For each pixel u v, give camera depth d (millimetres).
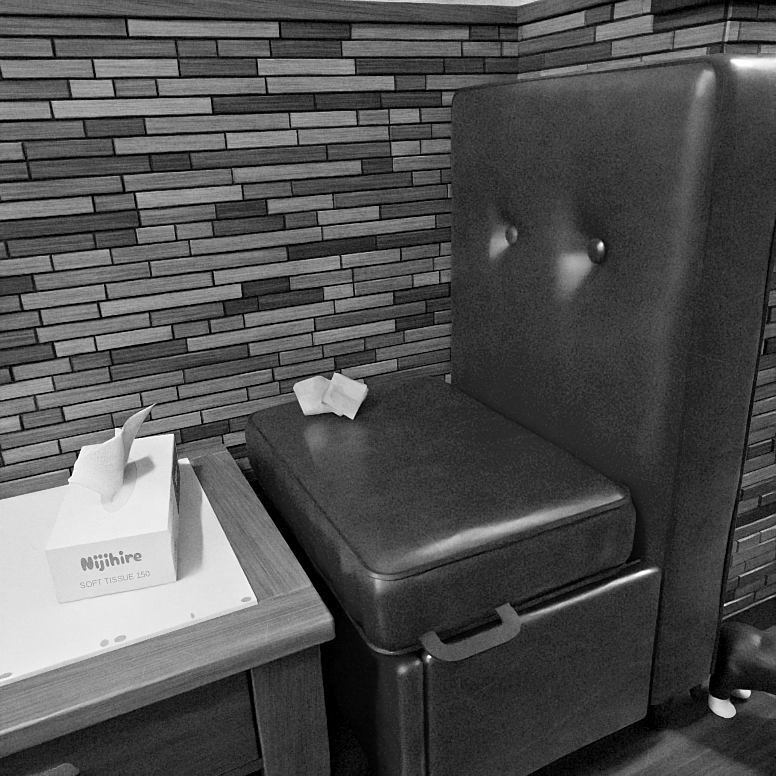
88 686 599
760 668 957
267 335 1069
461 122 1030
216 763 669
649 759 956
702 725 1005
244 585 718
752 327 769
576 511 758
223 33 919
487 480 800
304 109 995
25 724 564
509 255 991
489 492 775
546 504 756
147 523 717
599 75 783
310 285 1076
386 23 1013
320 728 711
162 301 986
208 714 648
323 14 962
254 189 997
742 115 670
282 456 919
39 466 979
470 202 1040
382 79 1031
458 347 1139
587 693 833
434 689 718
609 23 937
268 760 694
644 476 812
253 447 1015
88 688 597
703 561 861
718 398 778
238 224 1001
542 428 951
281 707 681
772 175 713
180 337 1011
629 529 785
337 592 762
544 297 903
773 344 975
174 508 804
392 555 680
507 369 999
